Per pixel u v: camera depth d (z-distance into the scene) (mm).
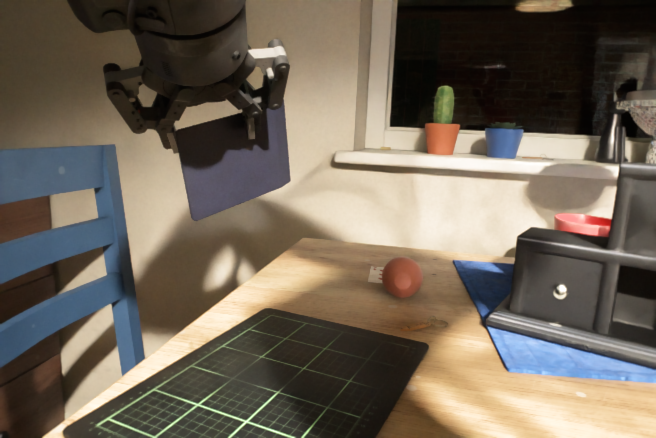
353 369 485
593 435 399
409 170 1121
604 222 862
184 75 317
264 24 1137
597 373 495
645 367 512
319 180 1174
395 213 1147
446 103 1107
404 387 457
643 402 452
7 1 1281
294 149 1175
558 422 415
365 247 985
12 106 1335
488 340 572
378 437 385
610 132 1066
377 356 515
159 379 451
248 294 690
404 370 488
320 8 1102
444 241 1132
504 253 1106
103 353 1415
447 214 1120
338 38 1105
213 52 305
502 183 1080
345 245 994
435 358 522
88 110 1284
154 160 1266
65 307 798
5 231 1198
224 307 638
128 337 952
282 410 411
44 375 1361
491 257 949
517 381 481
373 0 1215
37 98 1313
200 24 277
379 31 1225
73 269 1386
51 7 1255
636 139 1166
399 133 1259
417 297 707
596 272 543
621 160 1069
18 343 697
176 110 377
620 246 526
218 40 299
